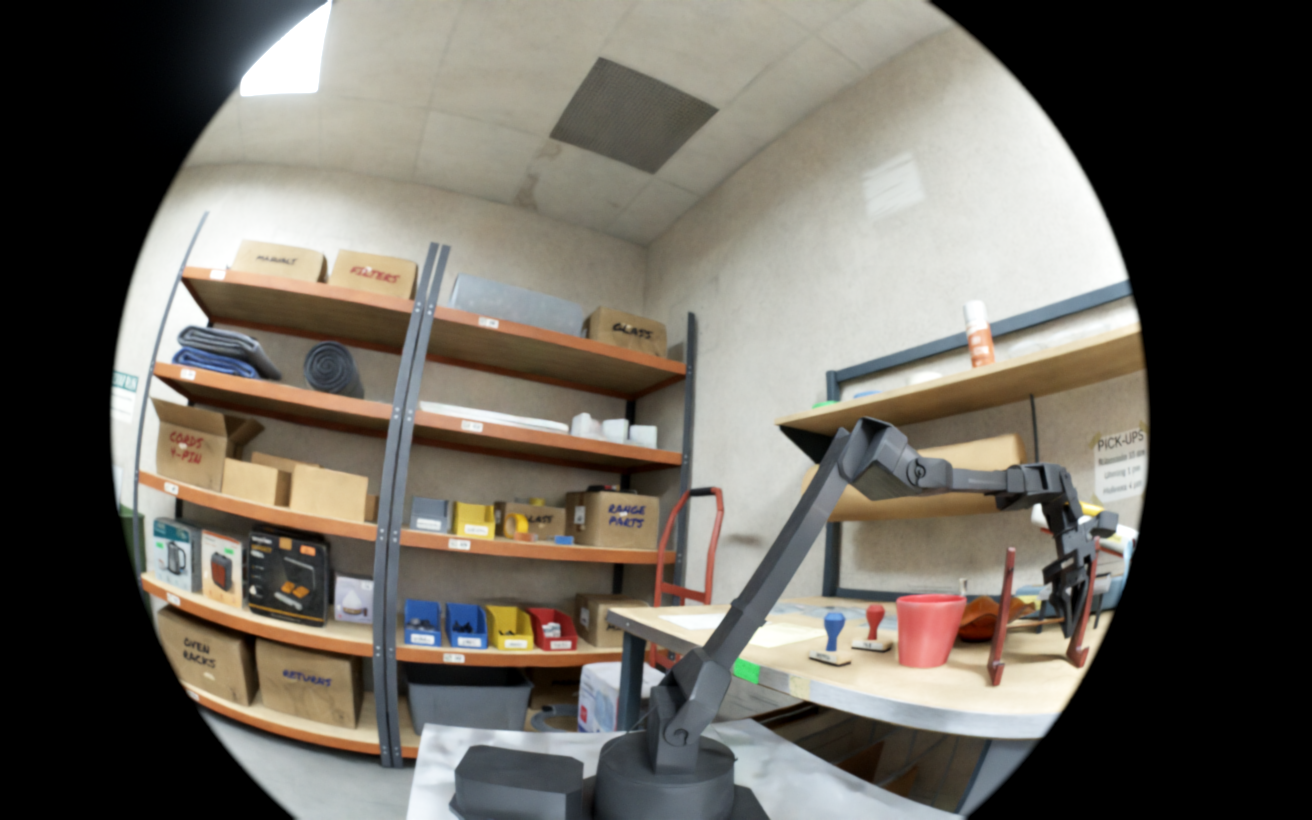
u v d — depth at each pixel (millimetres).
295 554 1434
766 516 1713
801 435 1376
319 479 1503
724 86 1658
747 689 1591
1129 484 558
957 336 1083
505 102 1801
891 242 1344
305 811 760
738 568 1792
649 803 302
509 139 2059
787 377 1733
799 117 1764
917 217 1245
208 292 1463
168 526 1142
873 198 1416
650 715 396
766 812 349
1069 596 353
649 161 2208
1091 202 621
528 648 1749
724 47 1441
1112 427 635
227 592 1267
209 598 1216
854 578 1309
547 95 1769
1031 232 862
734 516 1873
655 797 304
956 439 1084
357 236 2174
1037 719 237
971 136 1006
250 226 1853
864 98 1431
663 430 2476
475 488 2310
